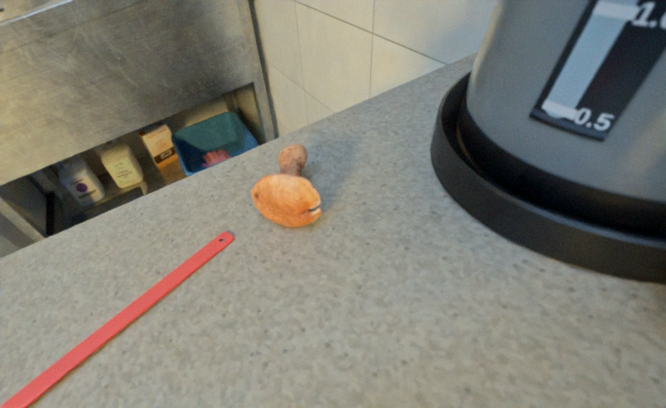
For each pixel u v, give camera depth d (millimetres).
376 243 176
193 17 877
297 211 171
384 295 157
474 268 157
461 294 150
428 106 241
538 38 125
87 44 828
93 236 226
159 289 182
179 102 1007
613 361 123
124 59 879
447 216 178
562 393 120
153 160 1543
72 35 805
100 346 171
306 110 957
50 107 886
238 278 180
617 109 113
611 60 108
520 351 131
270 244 190
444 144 180
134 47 870
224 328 163
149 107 983
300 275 173
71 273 208
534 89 132
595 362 124
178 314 173
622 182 124
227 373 149
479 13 392
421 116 236
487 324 140
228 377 148
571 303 138
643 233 135
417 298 153
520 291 146
